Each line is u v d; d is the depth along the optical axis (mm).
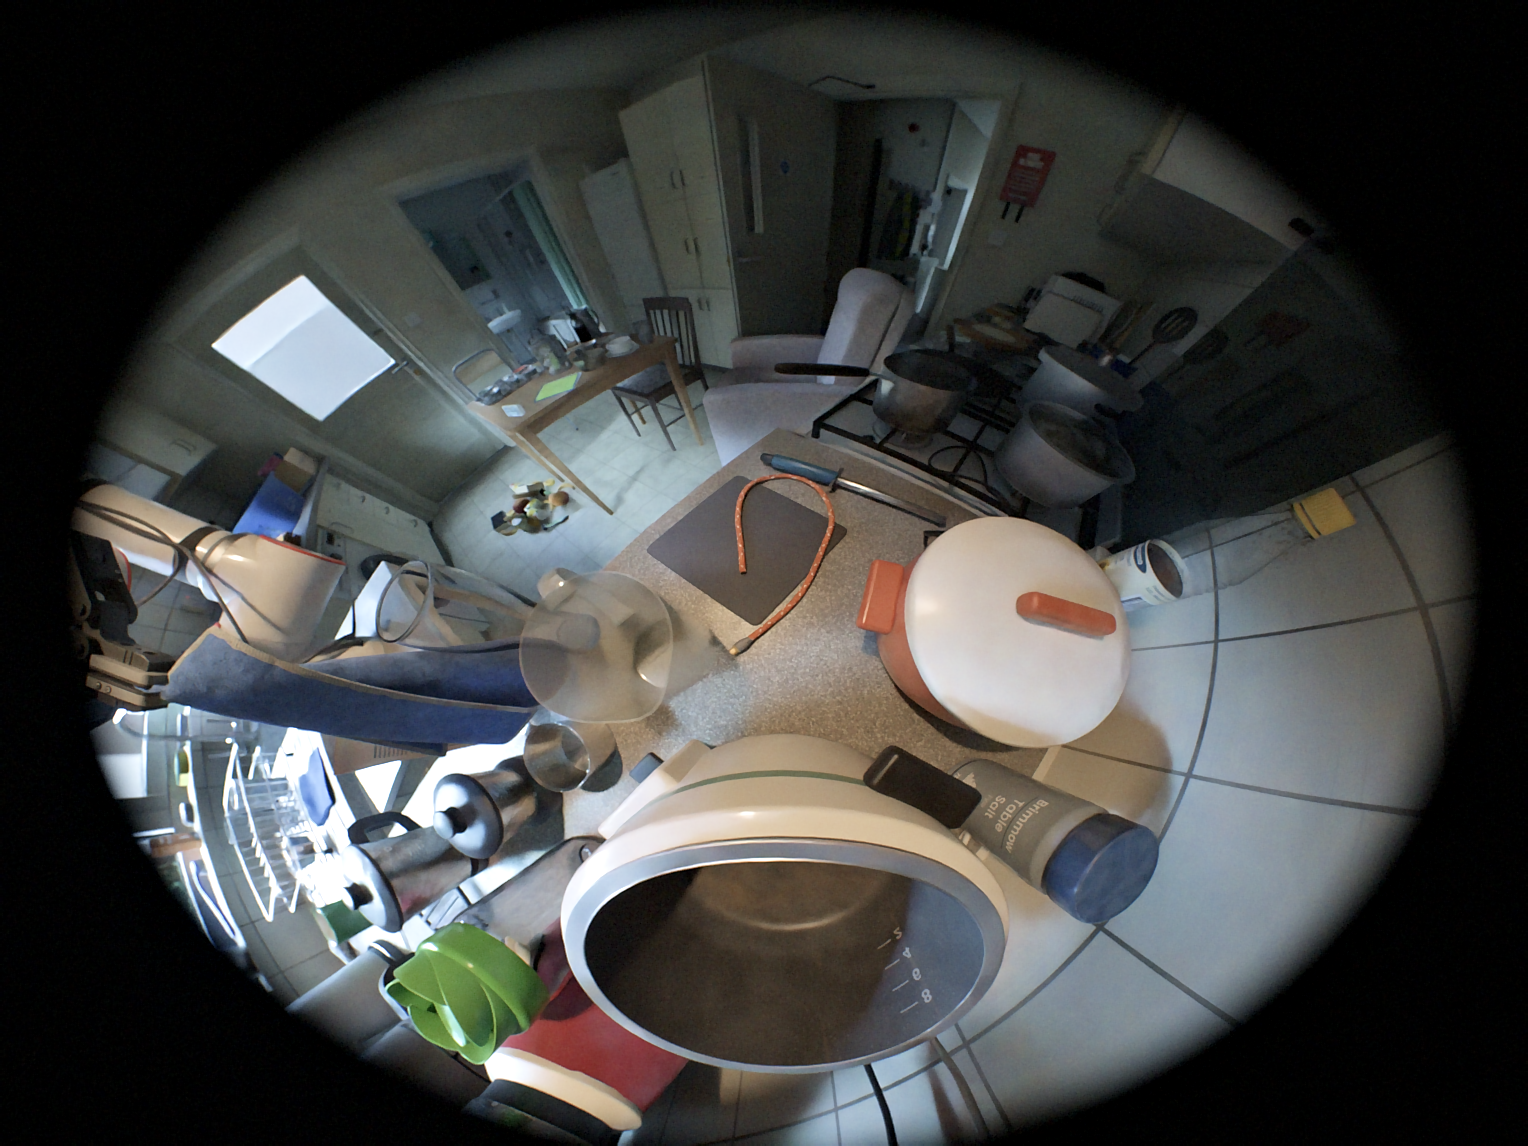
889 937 99
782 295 1210
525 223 1112
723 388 952
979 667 151
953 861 79
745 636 285
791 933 123
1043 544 180
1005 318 696
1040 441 259
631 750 242
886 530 328
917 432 368
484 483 1675
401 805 195
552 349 770
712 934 115
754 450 388
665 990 59
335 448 798
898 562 311
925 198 1199
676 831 91
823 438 429
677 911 122
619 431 1763
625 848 87
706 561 317
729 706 259
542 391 814
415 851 118
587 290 1321
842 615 290
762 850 81
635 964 68
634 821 106
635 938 83
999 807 142
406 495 1336
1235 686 91
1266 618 86
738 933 120
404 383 941
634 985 54
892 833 88
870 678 264
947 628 165
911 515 336
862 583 303
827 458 377
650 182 582
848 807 98
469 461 1669
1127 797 118
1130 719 164
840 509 342
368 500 945
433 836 148
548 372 858
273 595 115
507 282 1560
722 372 2027
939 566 185
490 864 176
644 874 76
